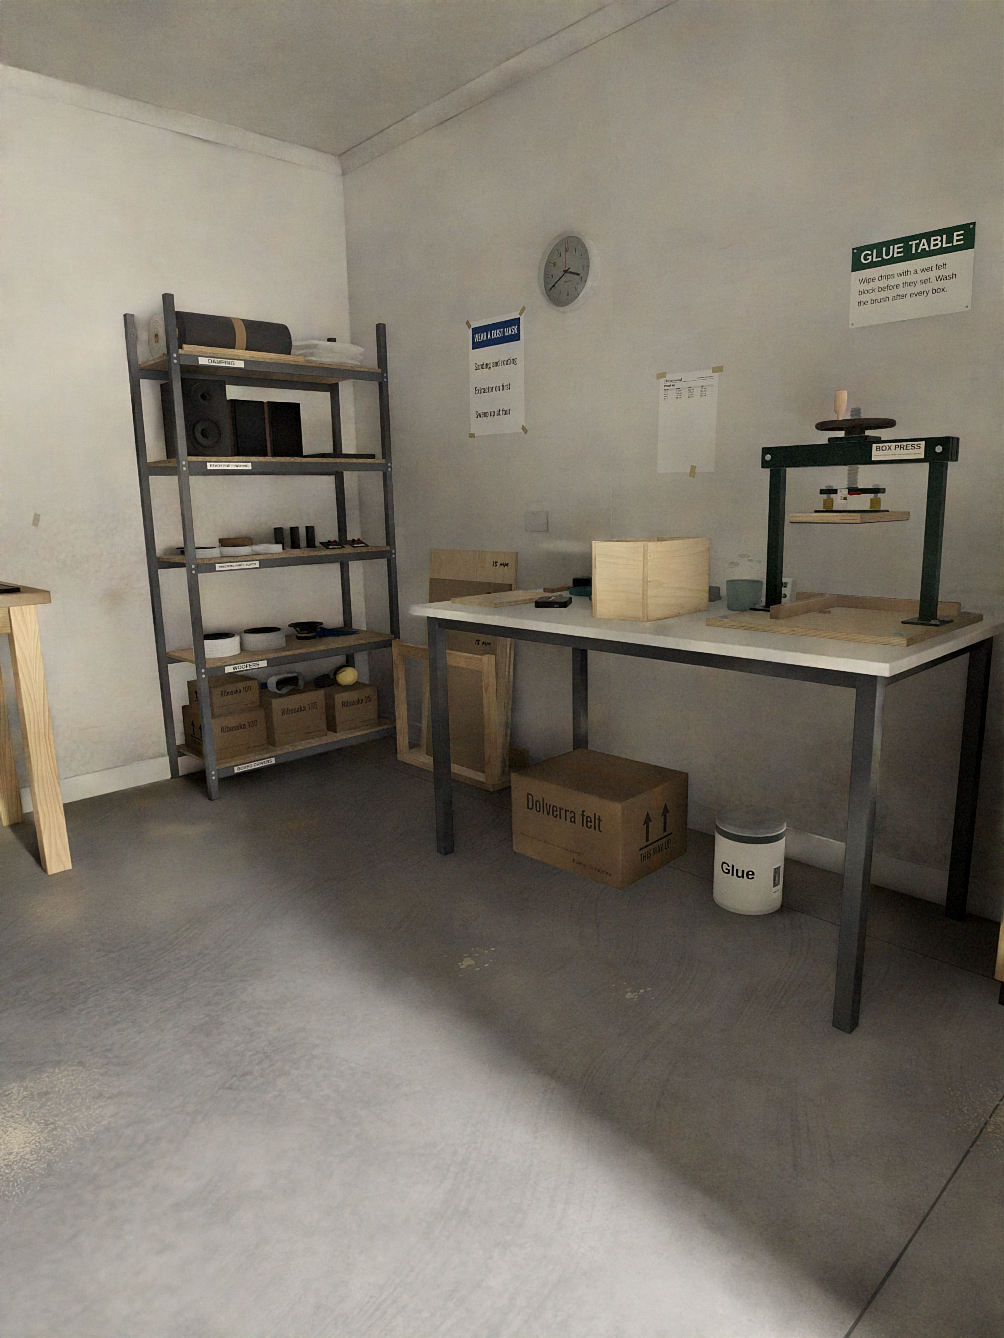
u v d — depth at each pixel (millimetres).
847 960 1657
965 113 1874
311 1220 1265
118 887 2424
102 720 3206
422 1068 1616
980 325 1929
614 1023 1743
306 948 2070
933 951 1975
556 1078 1578
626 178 2564
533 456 3035
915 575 2131
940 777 2162
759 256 2296
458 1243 1220
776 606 1897
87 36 2513
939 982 1847
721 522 2518
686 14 2328
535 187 2830
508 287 2994
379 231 3469
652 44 2422
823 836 2433
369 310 3600
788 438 2322
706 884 2363
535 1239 1224
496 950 2043
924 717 2169
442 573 3477
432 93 2982
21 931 2172
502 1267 1178
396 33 2578
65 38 2516
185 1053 1671
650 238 2538
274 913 2253
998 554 1981
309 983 1916
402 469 3603
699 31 2309
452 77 2869
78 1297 1134
